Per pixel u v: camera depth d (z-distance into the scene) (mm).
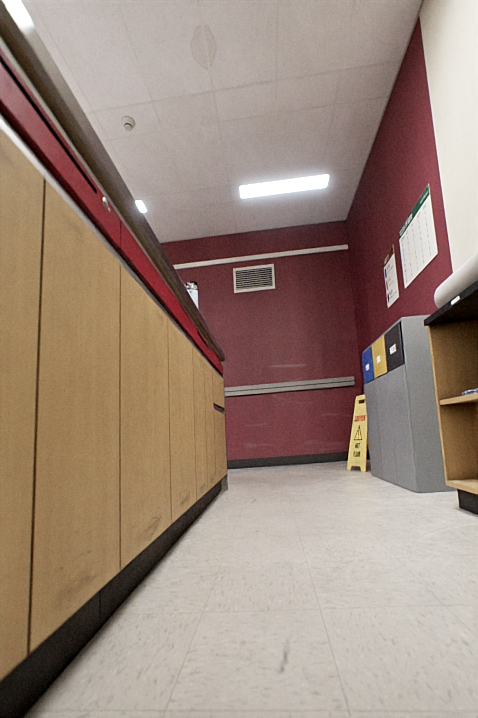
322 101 3087
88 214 771
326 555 1165
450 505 1706
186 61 2680
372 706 521
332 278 4803
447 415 1693
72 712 554
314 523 1583
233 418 4700
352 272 4723
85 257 727
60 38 2473
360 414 3466
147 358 1079
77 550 638
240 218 4697
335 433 4536
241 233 5028
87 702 573
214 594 937
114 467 809
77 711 556
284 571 1058
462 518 1468
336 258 4833
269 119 3231
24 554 503
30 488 523
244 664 639
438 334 1747
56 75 617
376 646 661
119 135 3283
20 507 500
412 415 2113
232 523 1701
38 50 569
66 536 607
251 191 4197
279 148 3573
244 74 2808
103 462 757
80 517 654
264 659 649
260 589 947
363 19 2487
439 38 2234
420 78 2510
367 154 3728
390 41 2642
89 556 678
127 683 611
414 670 590
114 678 627
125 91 2875
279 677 598
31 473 527
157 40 2525
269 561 1152
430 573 961
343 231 4872
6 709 518
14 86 537
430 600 816
